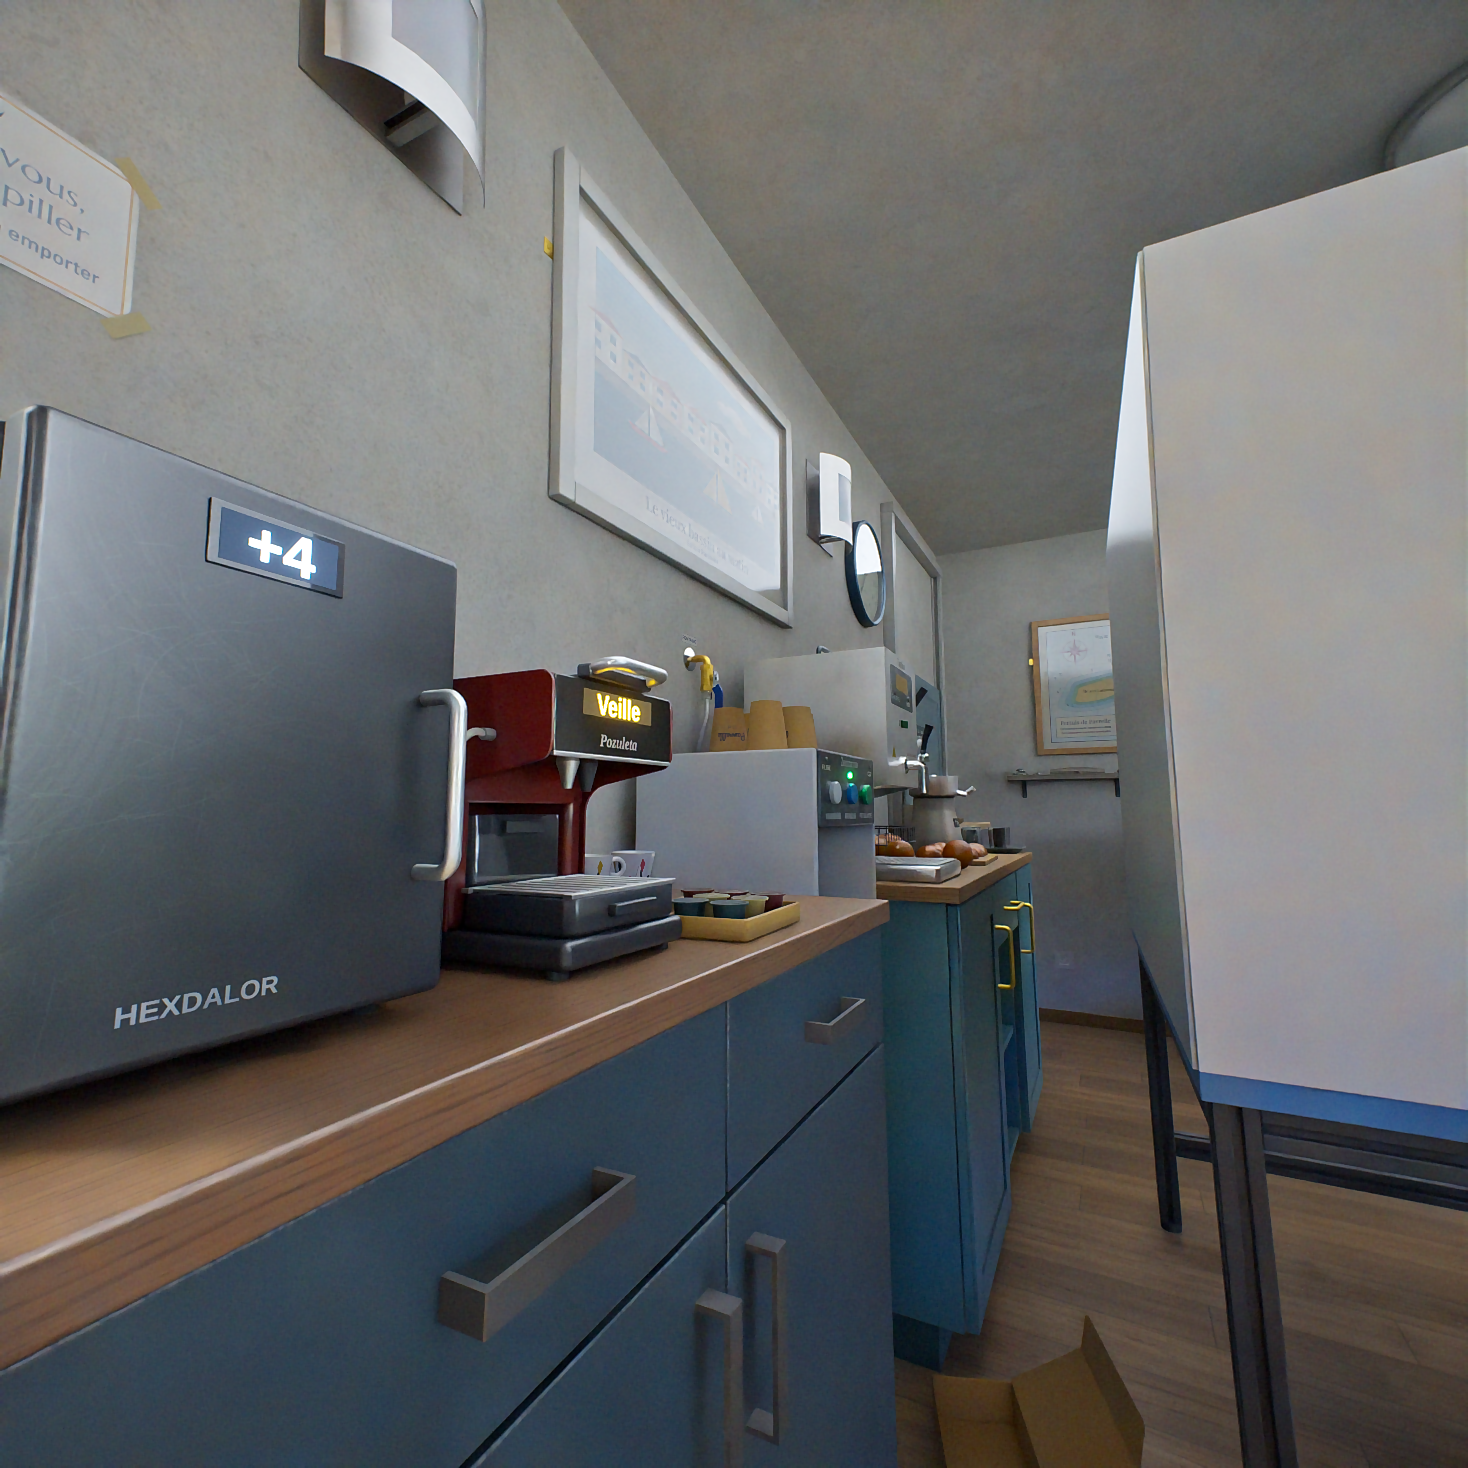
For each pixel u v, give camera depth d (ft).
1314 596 2.787
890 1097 4.749
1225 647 2.887
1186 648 2.941
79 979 1.024
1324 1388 4.477
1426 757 2.609
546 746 1.863
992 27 4.486
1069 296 6.738
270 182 2.753
